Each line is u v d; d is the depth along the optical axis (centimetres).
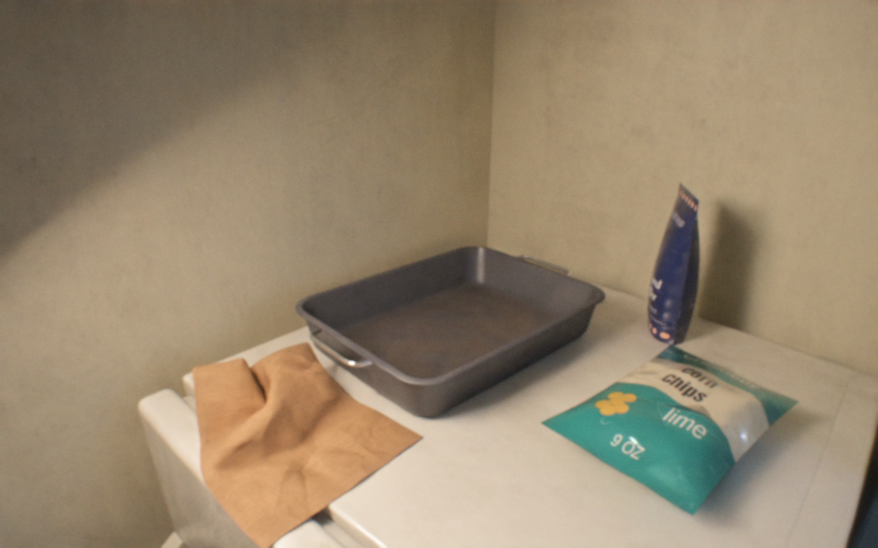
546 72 101.7
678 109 87.3
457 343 80.2
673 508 51.4
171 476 65.0
